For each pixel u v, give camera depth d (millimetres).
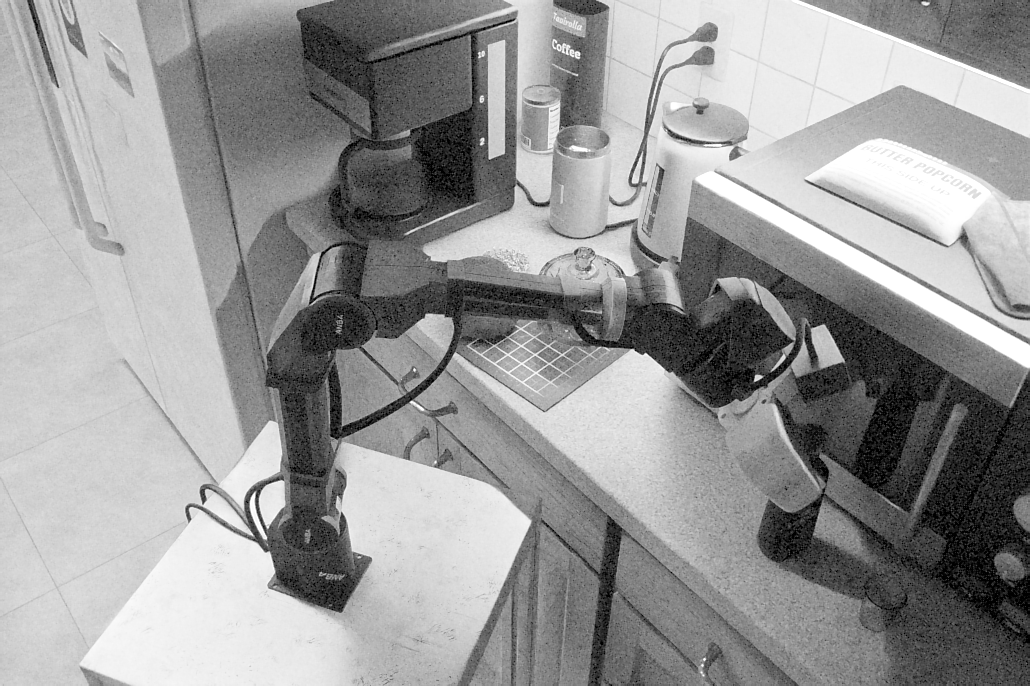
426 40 1268
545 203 1556
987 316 864
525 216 1537
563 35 1621
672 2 1577
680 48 1605
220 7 1337
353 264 822
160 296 1852
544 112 1635
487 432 1323
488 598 1073
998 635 959
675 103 1370
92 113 1701
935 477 887
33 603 2033
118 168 1709
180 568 1097
